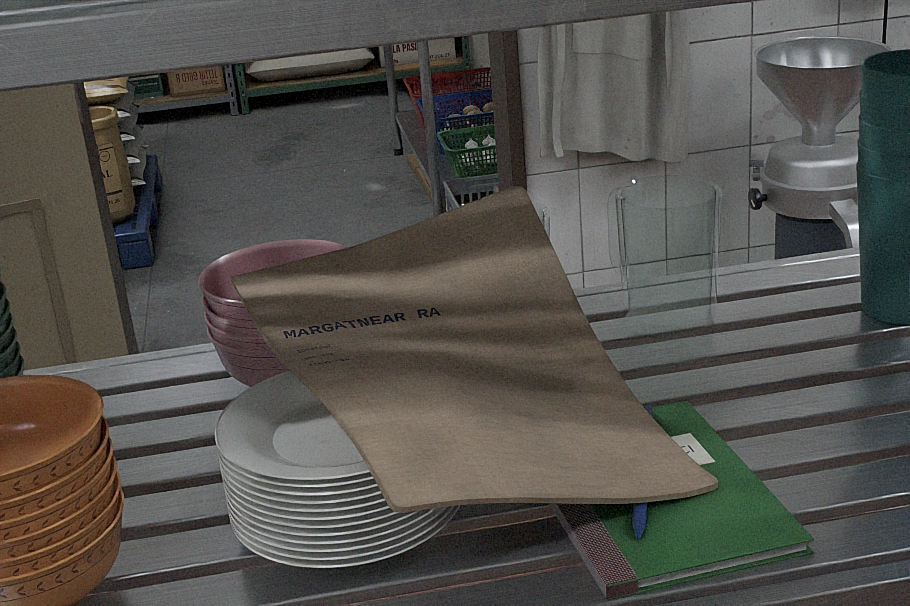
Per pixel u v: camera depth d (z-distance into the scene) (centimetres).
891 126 88.0
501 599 68.3
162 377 96.4
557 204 288.3
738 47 281.2
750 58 282.8
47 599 66.0
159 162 584.3
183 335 405.3
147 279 452.2
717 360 92.2
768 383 87.8
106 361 100.3
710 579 68.3
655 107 279.8
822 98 254.4
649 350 93.8
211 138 614.2
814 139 265.6
